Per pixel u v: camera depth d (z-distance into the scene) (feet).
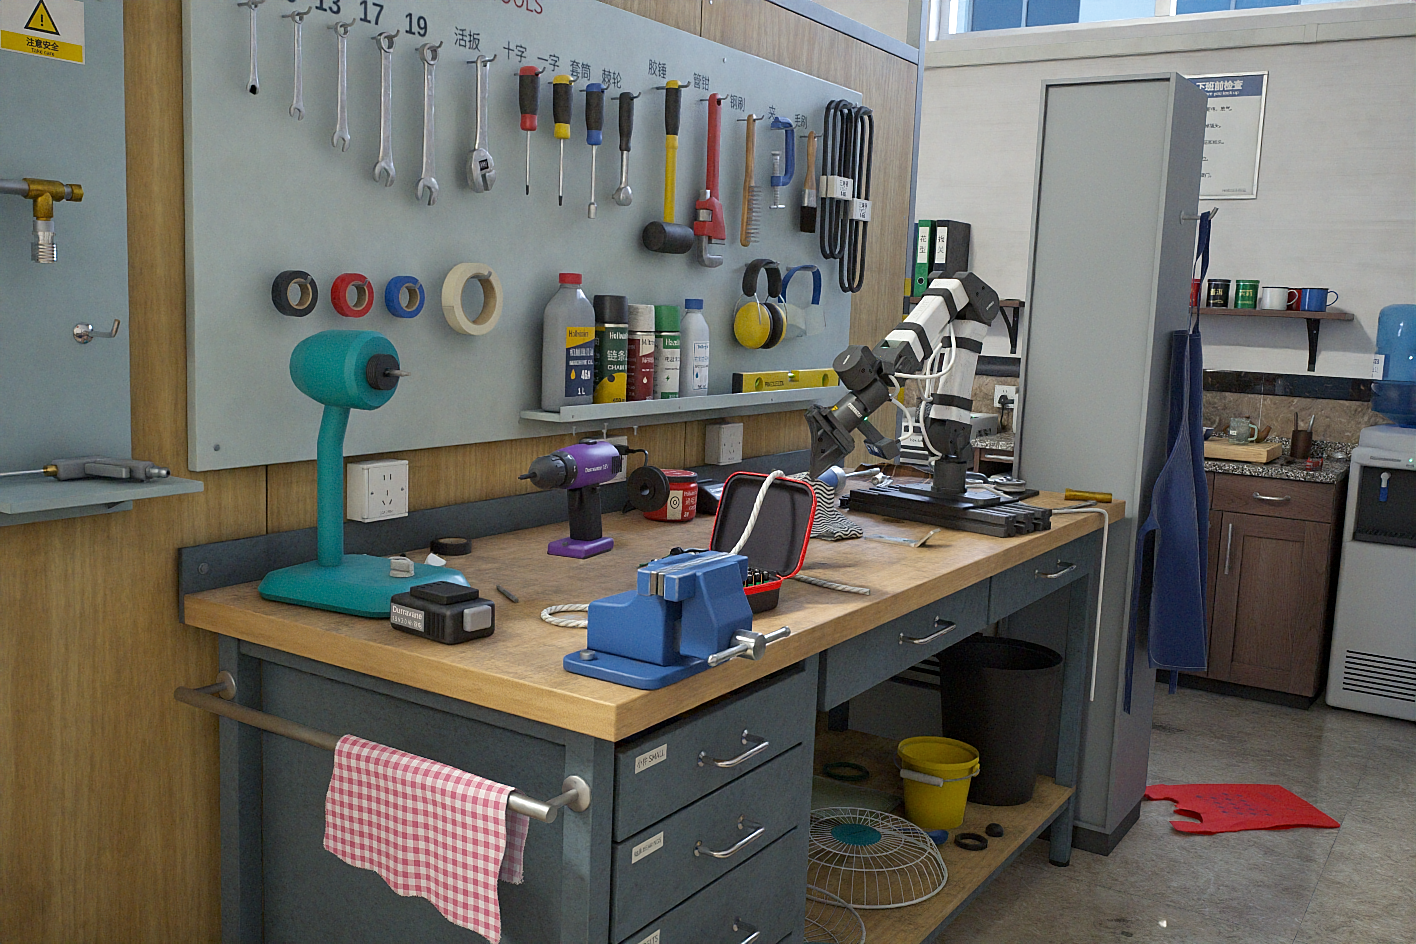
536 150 7.050
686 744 4.918
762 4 8.960
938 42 17.090
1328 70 14.595
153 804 5.542
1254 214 15.155
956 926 8.717
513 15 6.786
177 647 5.559
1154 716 13.476
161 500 5.417
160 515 5.421
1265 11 15.177
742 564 4.687
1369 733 13.203
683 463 8.741
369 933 5.372
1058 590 9.960
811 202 9.440
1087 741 9.942
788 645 5.217
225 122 5.401
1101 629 9.803
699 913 5.139
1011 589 7.927
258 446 5.717
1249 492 13.833
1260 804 11.037
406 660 4.769
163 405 5.377
